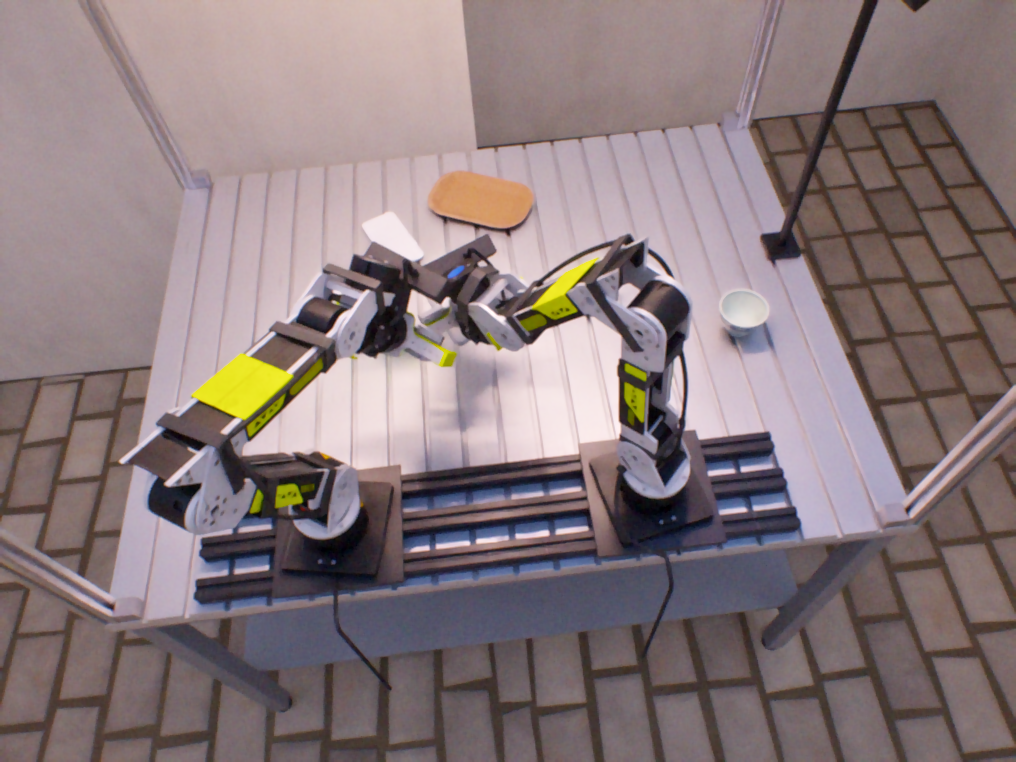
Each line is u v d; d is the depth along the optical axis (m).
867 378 2.174
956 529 1.917
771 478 1.140
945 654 1.760
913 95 2.781
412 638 1.597
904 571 1.868
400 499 1.136
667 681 1.750
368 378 1.302
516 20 2.385
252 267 1.454
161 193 1.758
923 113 2.772
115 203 1.771
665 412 0.985
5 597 1.930
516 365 1.303
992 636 1.776
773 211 1.474
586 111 2.696
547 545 1.098
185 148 1.661
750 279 1.384
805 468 1.174
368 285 0.884
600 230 1.484
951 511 1.942
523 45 2.459
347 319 0.854
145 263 1.941
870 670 1.747
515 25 2.399
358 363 1.320
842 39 2.557
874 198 2.554
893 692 1.718
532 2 2.342
